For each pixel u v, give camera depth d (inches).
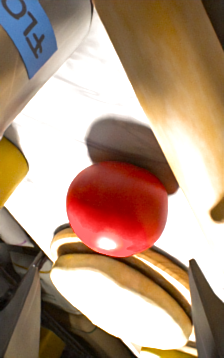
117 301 15.02
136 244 10.38
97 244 10.44
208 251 12.74
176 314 14.65
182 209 11.78
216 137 7.15
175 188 11.24
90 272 14.59
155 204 10.34
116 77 9.31
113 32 6.41
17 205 16.60
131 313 15.05
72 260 15.34
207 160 7.41
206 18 6.47
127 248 10.38
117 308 15.40
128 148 10.92
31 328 7.82
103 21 6.46
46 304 106.81
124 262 14.78
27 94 7.28
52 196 14.71
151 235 10.50
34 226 17.33
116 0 5.93
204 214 8.44
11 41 6.54
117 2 5.94
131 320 15.74
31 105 11.46
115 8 6.03
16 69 6.70
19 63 6.73
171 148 7.55
